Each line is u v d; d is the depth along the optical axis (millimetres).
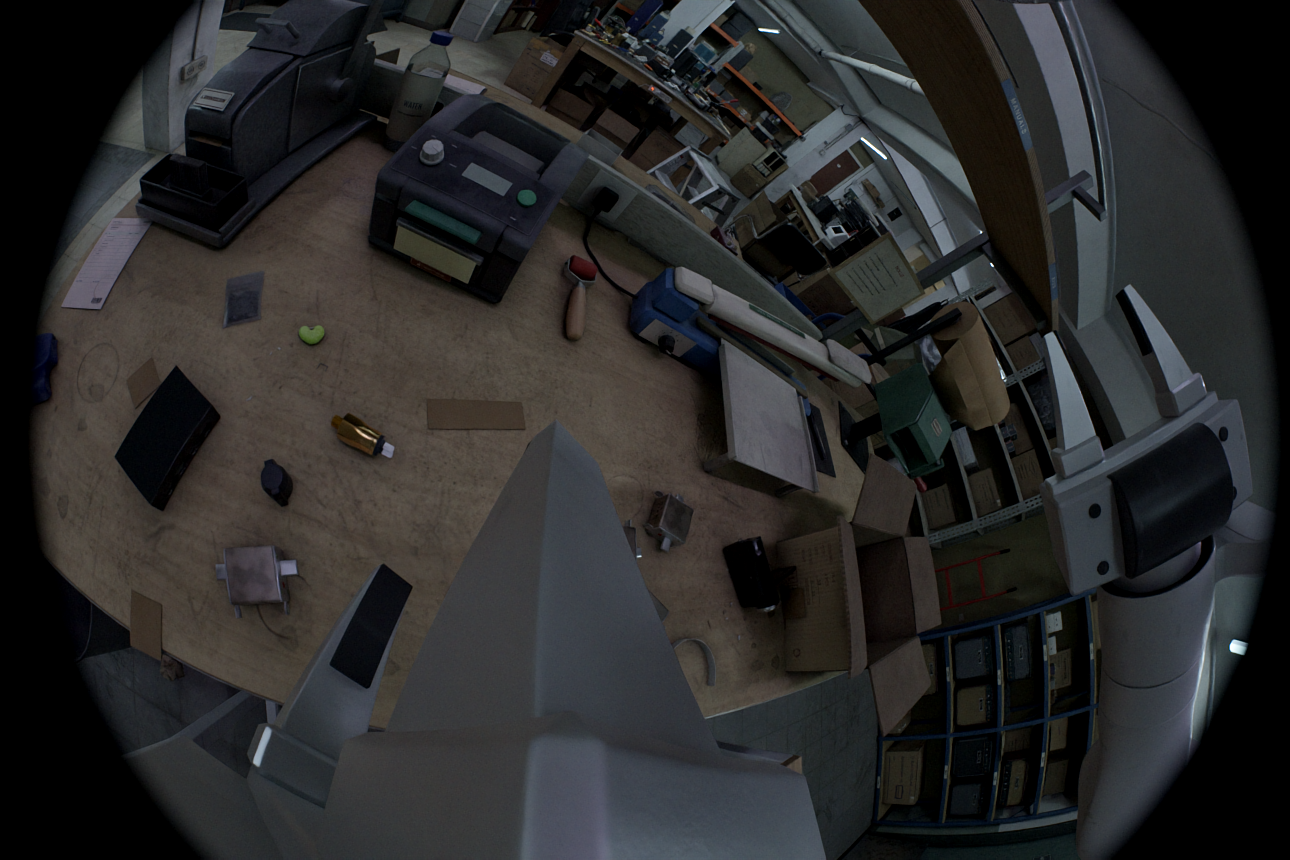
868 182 6623
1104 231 795
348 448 272
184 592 115
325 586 216
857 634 389
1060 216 971
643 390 553
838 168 6639
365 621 63
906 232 7706
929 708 2125
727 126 5732
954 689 1825
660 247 713
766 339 597
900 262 669
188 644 99
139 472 97
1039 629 1637
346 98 291
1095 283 1076
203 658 106
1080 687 1102
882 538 665
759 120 5704
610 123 2511
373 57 276
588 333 527
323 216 305
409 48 1717
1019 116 180
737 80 5200
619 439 488
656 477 503
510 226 347
